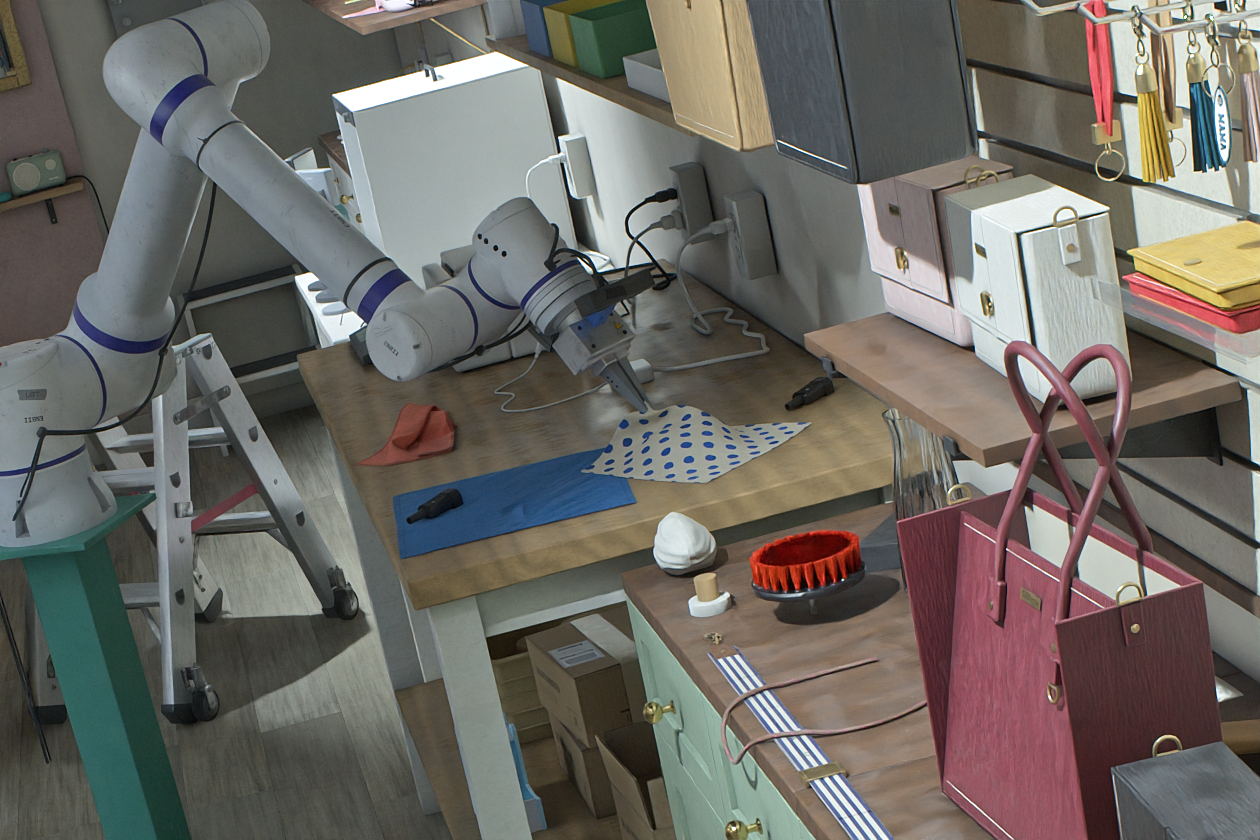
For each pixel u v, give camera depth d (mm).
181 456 5749
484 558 3249
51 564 4126
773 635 2854
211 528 6199
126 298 4023
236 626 6407
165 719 5880
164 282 4017
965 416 2313
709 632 2914
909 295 2611
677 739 3091
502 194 5449
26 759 5864
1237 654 2454
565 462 3564
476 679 3311
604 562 3293
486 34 6131
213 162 3592
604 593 3308
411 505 3555
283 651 6127
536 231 3477
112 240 3982
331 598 6221
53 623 4176
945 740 2329
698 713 2882
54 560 4120
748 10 2479
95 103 8093
